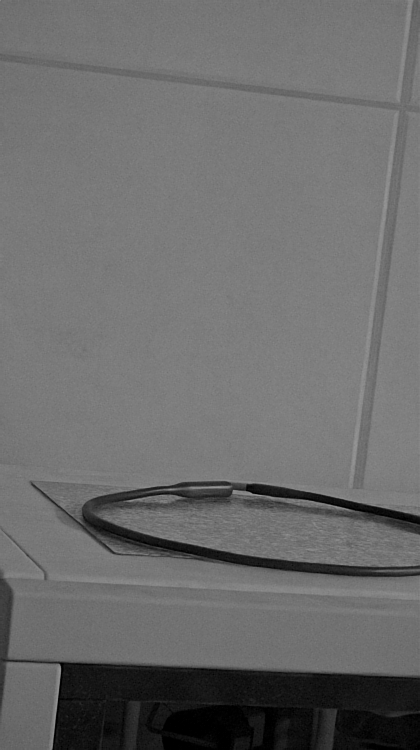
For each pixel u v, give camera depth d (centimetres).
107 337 135.3
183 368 136.9
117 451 136.4
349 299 139.4
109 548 108.1
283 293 138.1
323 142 137.5
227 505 124.9
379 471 141.6
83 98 132.9
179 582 102.7
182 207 135.5
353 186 138.5
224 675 100.6
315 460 140.2
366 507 127.5
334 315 139.3
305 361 139.1
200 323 136.8
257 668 100.9
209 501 125.5
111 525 111.7
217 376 137.6
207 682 100.4
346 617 101.8
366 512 127.6
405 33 138.1
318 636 101.5
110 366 135.6
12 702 97.8
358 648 102.2
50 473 129.6
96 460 136.1
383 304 140.1
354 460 141.0
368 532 121.3
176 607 99.4
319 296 138.8
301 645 101.4
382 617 102.3
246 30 135.2
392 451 141.6
